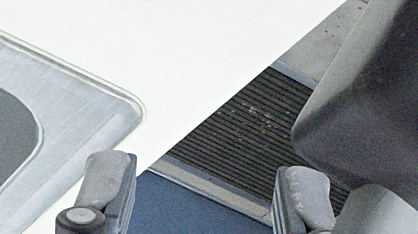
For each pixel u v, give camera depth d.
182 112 0.549
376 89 0.073
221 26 0.482
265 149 1.979
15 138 0.660
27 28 0.509
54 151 0.602
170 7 0.477
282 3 0.461
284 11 0.465
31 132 0.630
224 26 0.482
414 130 0.073
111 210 0.211
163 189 2.112
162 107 0.548
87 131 0.577
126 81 0.534
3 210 0.676
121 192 0.219
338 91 0.079
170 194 2.116
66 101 0.555
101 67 0.527
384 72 0.073
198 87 0.527
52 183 0.633
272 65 1.751
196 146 2.012
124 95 0.542
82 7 0.488
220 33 0.487
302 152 0.092
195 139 1.991
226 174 2.082
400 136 0.075
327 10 0.459
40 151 0.605
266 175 2.058
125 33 0.500
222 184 2.117
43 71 0.533
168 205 2.099
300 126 0.090
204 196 2.164
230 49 0.496
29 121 0.642
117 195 0.218
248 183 2.100
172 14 0.481
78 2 0.486
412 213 0.087
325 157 0.089
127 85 0.537
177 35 0.494
